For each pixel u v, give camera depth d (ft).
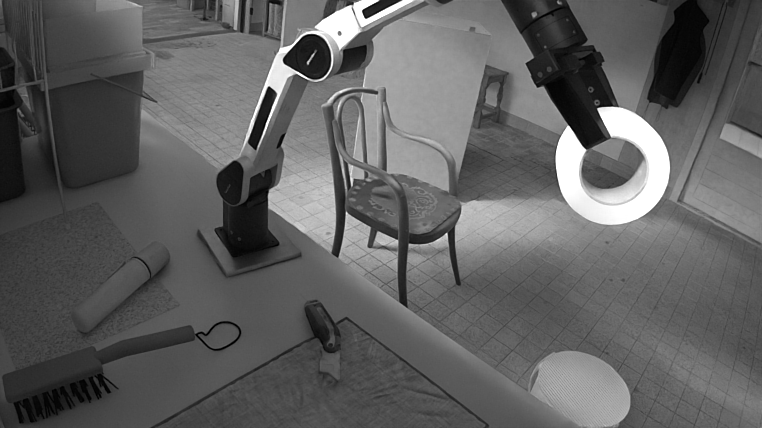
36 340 1.920
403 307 2.616
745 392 6.219
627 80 11.727
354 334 2.384
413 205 6.591
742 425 5.650
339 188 6.474
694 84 10.587
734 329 7.550
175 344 1.982
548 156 12.857
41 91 2.637
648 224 10.462
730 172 10.747
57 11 3.150
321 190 9.440
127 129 3.114
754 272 9.390
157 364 2.002
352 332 2.393
